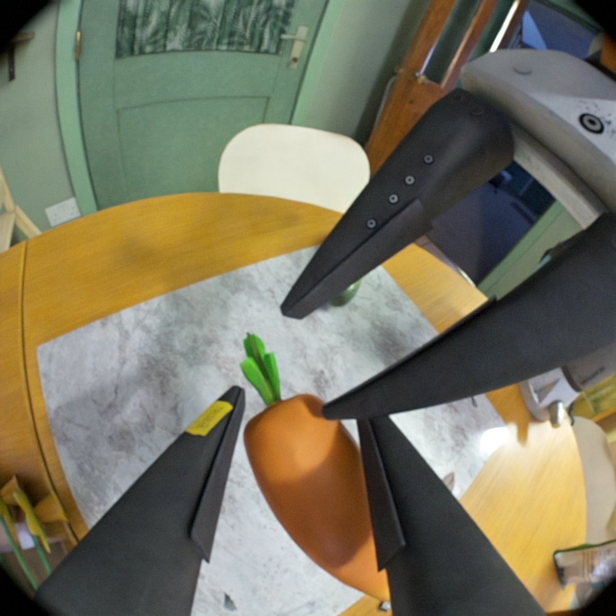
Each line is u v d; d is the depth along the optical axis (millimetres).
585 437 367
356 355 335
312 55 811
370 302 391
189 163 974
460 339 63
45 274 269
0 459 135
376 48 893
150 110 697
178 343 282
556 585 169
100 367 239
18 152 448
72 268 288
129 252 329
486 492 266
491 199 3204
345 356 330
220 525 194
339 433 91
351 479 80
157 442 220
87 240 319
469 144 66
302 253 410
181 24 481
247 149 603
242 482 223
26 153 475
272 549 192
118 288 296
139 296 299
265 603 156
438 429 304
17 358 202
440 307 430
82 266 295
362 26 765
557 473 300
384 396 73
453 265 1862
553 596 154
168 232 367
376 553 54
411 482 60
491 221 2681
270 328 325
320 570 187
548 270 51
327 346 332
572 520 248
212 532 53
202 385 265
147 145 798
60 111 462
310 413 90
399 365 75
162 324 288
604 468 295
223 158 593
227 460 73
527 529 238
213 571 165
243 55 700
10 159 438
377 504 62
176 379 260
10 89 270
